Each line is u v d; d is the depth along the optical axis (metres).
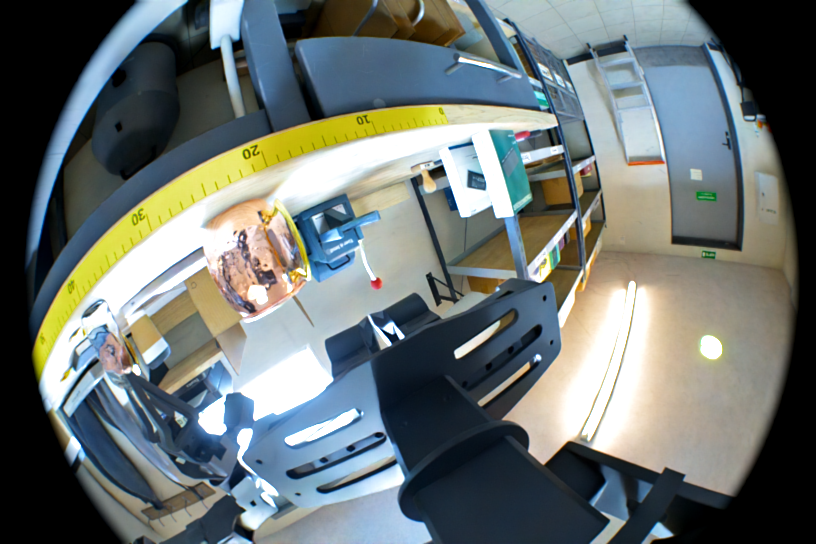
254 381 0.739
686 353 0.725
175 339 0.548
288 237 0.201
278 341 0.796
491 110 0.277
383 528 0.741
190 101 0.453
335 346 0.106
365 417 0.071
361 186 0.532
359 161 0.253
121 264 0.077
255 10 0.101
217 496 0.559
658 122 1.015
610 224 2.001
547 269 1.127
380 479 0.076
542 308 0.092
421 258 1.157
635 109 1.090
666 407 0.607
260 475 0.059
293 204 0.330
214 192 0.118
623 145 1.468
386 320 0.126
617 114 1.262
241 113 0.161
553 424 0.963
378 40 0.179
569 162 1.173
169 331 0.533
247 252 0.163
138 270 0.113
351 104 0.178
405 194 1.043
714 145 0.585
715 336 0.595
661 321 1.044
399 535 0.692
